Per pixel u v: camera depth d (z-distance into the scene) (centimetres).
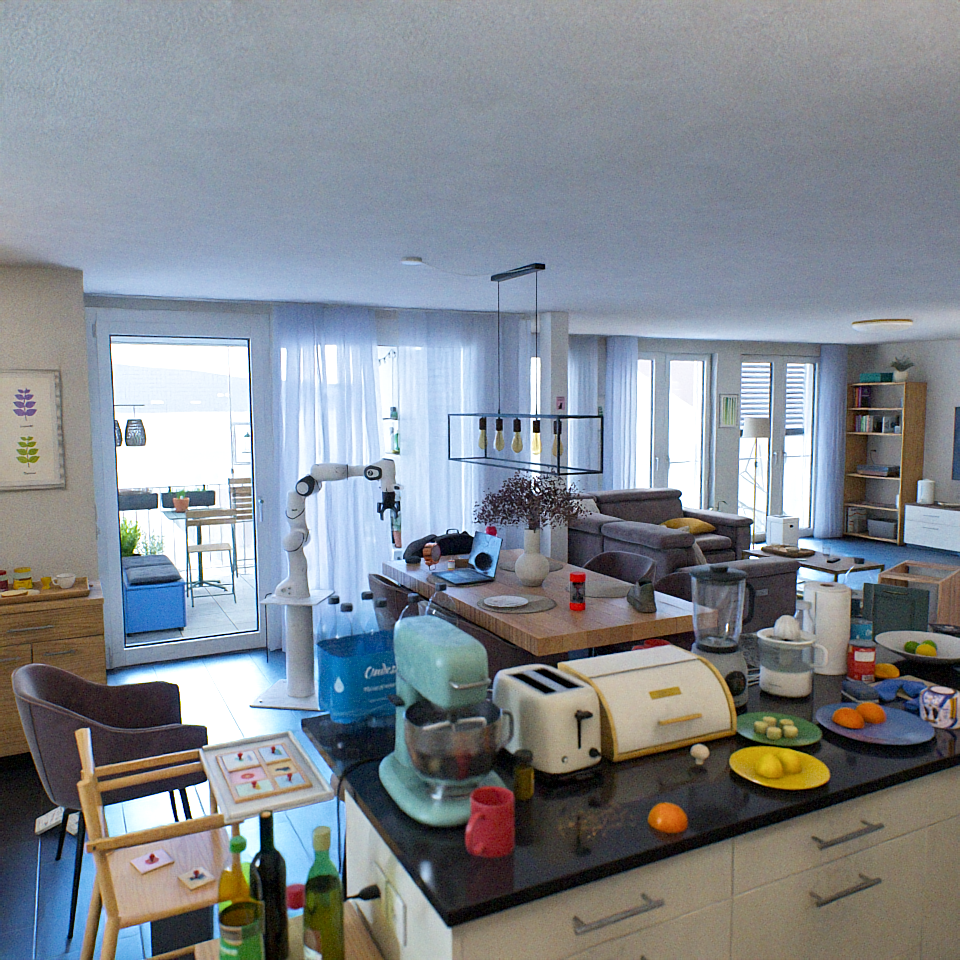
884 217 309.1
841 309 624.0
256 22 147.6
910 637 272.4
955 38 156.0
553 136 212.2
